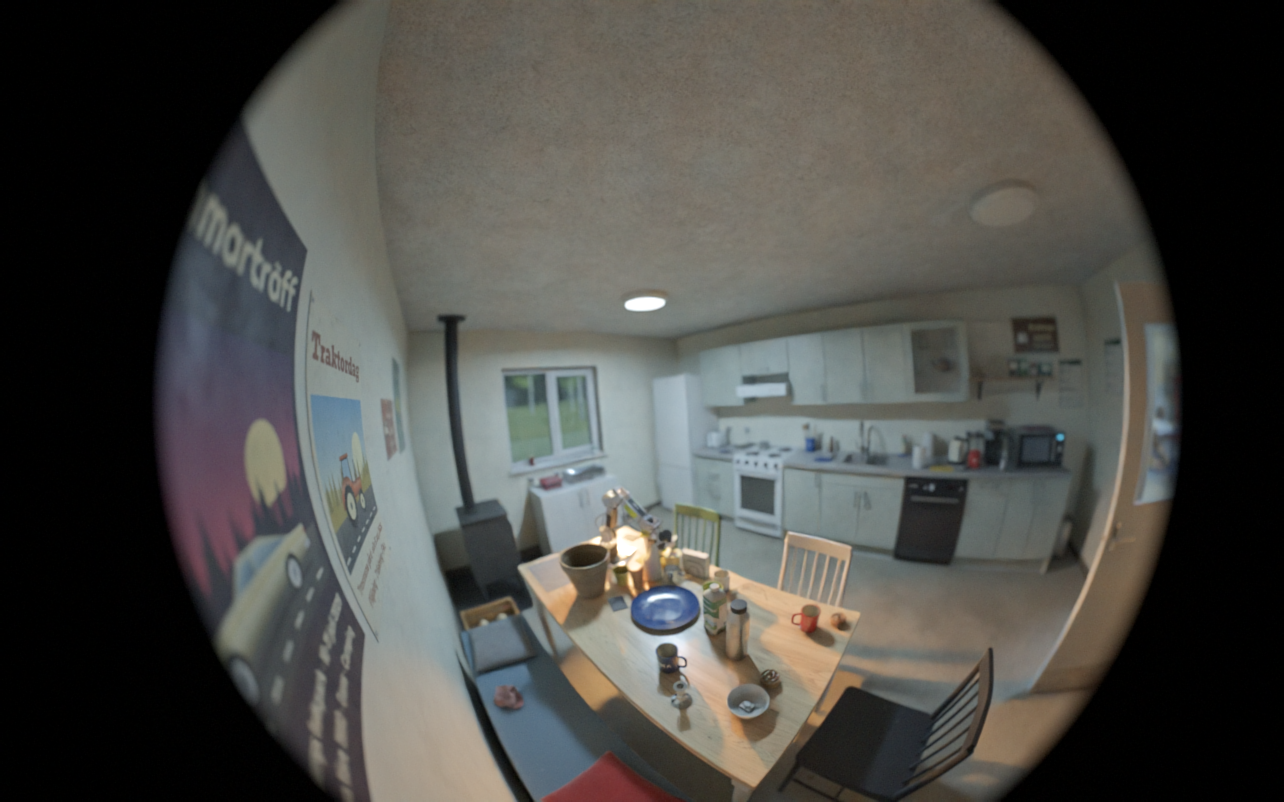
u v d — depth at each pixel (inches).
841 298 96.23
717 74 16.88
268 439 5.82
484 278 57.90
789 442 132.00
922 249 48.41
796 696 22.99
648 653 34.13
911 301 86.30
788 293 92.35
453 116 15.89
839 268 67.41
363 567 15.03
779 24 10.24
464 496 81.15
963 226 34.06
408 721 8.27
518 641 42.73
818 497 100.83
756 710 22.04
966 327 71.43
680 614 42.57
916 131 17.91
